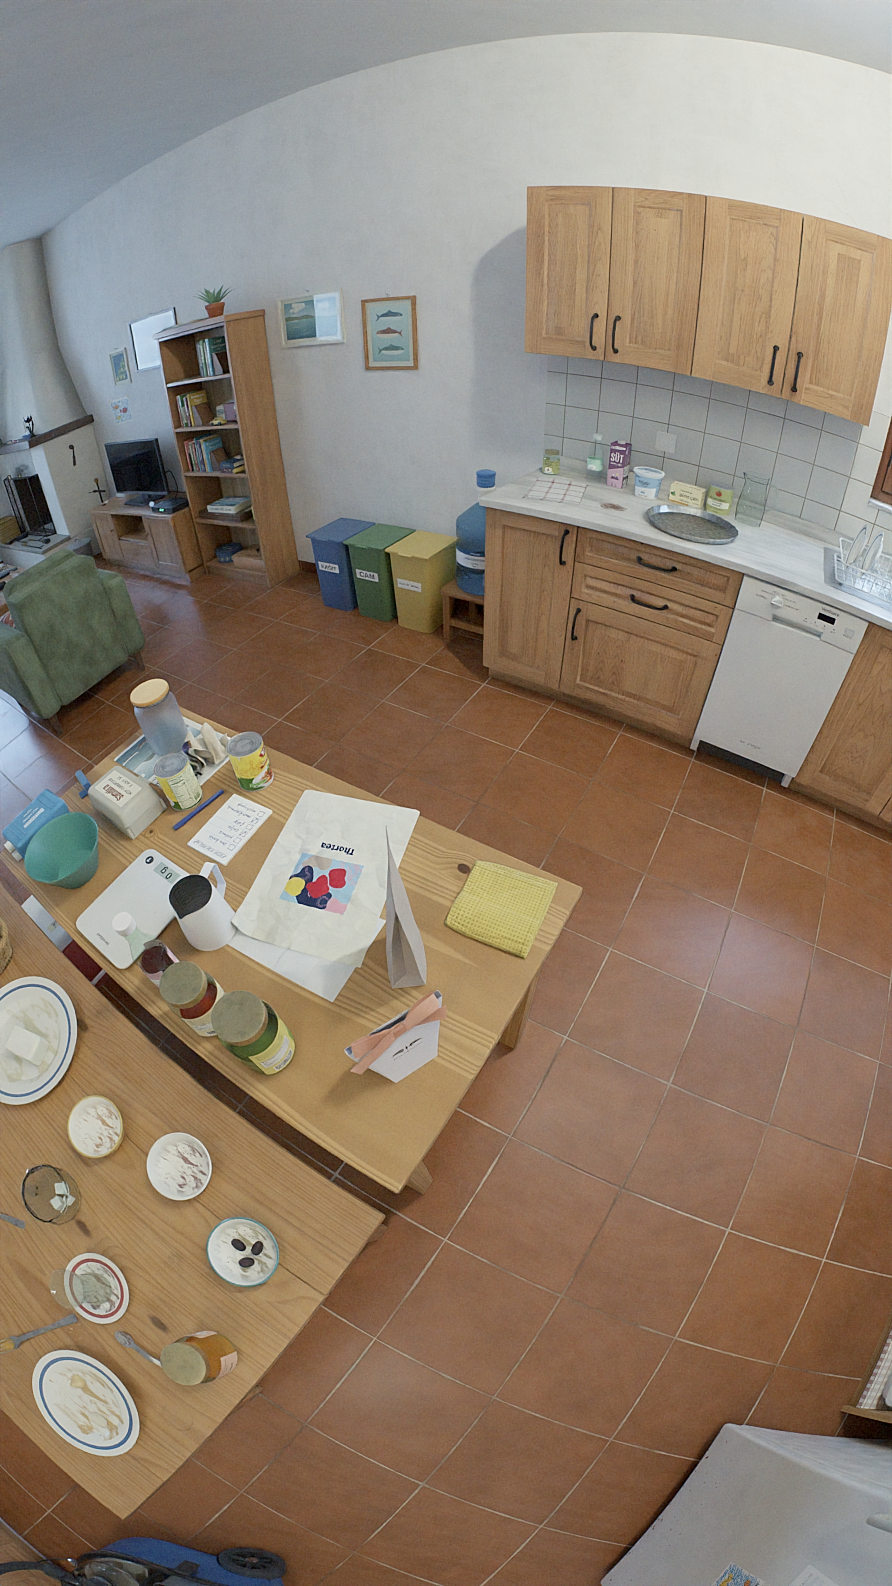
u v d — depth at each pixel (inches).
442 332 80.18
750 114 29.09
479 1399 34.06
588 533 74.03
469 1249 45.38
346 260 74.95
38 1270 20.62
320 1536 20.68
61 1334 18.03
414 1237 46.26
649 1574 12.53
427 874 40.16
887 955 64.48
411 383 90.41
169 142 54.59
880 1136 48.31
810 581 62.18
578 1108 55.24
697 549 66.18
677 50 23.37
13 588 79.61
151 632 122.46
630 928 70.10
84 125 33.32
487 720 97.13
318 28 23.46
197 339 99.82
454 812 83.50
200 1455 26.53
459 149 51.11
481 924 36.61
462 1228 46.91
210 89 36.25
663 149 40.29
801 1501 11.84
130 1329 19.39
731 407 67.66
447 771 89.09
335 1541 20.35
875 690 64.80
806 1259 40.42
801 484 69.95
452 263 69.20
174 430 110.67
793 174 34.55
